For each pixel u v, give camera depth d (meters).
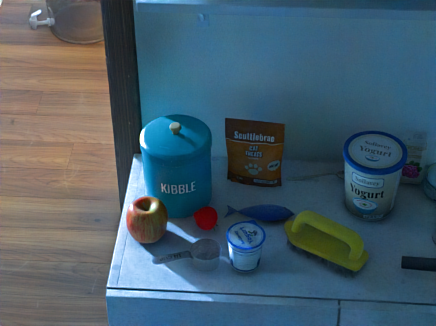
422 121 2.147
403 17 1.802
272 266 1.984
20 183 3.457
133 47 2.071
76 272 3.170
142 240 2.014
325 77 2.099
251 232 1.952
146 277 1.969
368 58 2.064
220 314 1.946
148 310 1.954
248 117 2.174
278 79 2.110
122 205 2.337
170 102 2.166
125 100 2.152
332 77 2.098
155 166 2.011
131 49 2.073
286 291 1.939
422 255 1.999
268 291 1.940
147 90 2.152
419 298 1.923
